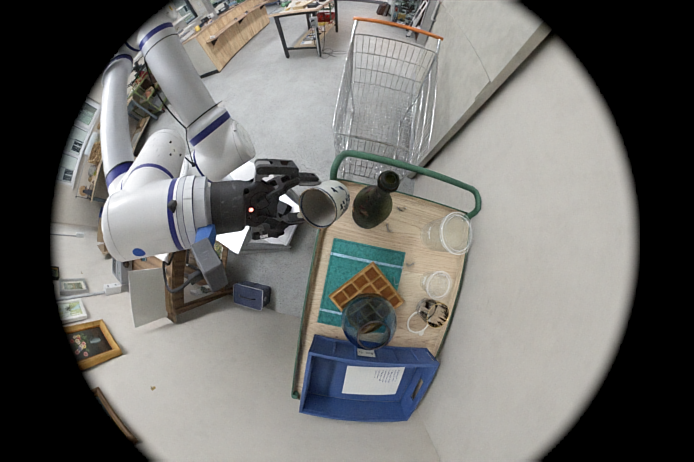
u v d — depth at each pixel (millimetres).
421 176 1289
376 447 323
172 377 332
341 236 550
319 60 1511
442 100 764
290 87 1491
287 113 1475
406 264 545
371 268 516
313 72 1500
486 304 429
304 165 1453
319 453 281
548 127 190
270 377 626
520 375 195
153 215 122
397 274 542
